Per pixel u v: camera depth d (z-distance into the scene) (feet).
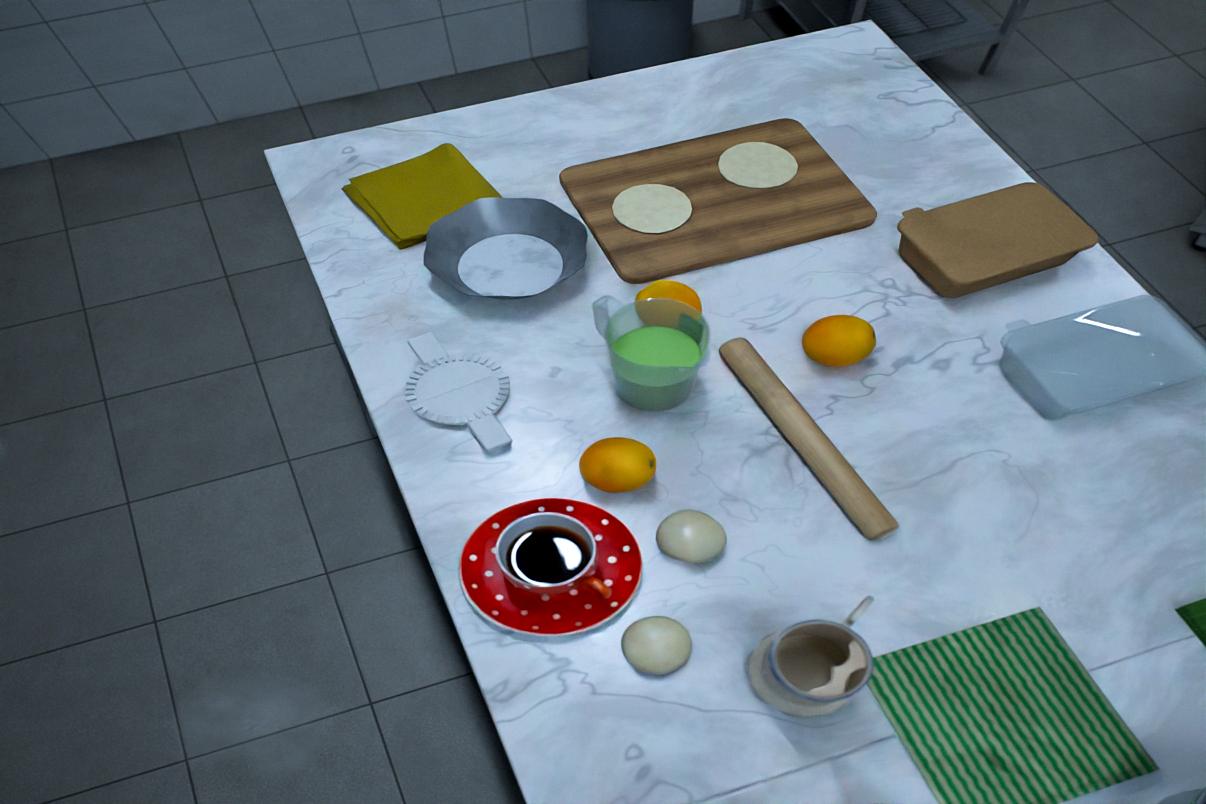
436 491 2.907
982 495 2.874
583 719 2.533
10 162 7.403
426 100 7.798
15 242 7.016
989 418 3.020
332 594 5.501
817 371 3.126
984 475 2.910
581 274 3.364
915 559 2.765
